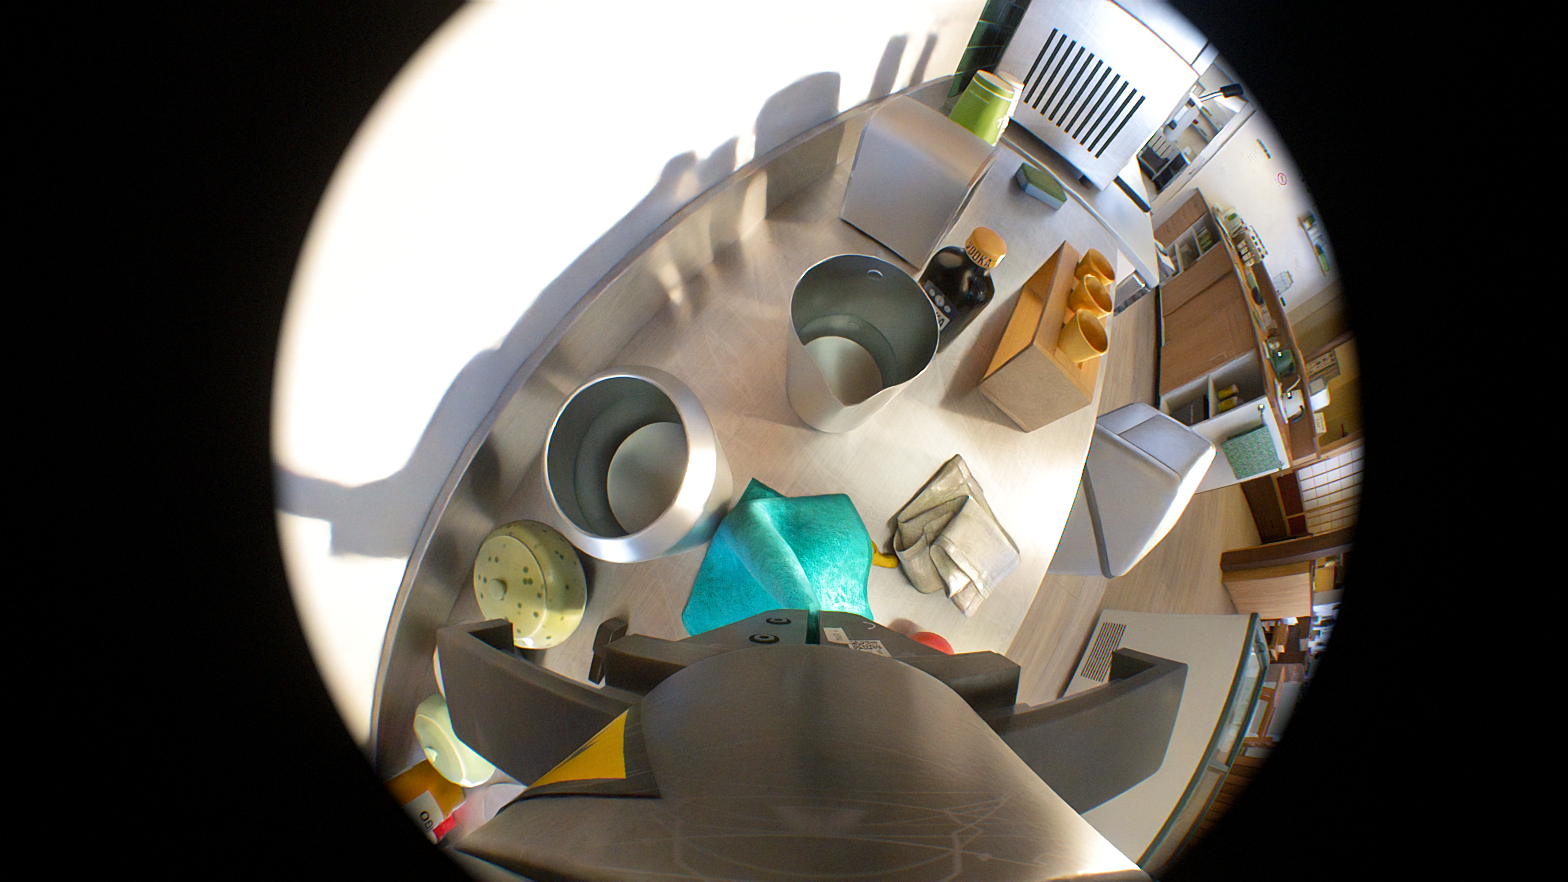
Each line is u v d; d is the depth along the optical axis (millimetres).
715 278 349
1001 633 300
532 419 245
